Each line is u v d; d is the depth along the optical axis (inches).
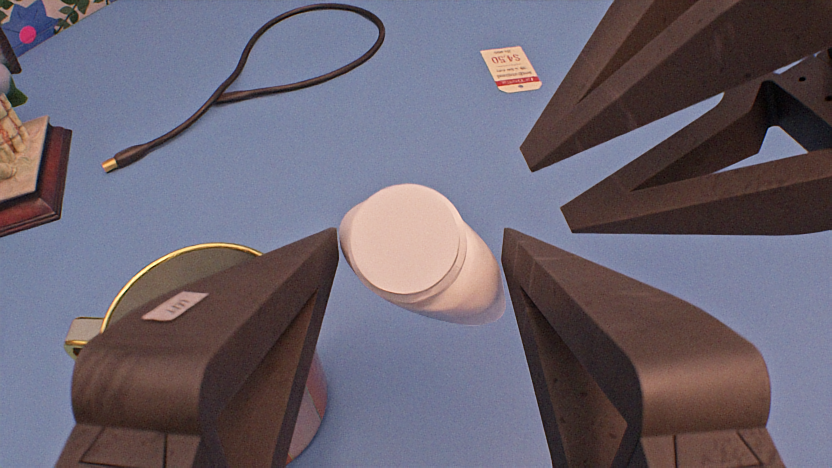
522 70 17.92
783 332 11.71
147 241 13.79
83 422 2.78
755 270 12.82
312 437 10.39
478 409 10.92
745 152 6.08
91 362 2.80
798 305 12.14
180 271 10.16
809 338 11.57
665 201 5.53
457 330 12.07
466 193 14.59
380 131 16.20
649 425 2.78
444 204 4.48
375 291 4.56
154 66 18.87
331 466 10.24
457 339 11.93
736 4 3.76
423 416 10.86
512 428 10.65
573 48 18.81
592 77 5.12
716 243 13.37
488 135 16.00
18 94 15.08
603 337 3.26
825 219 5.08
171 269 10.01
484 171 15.08
